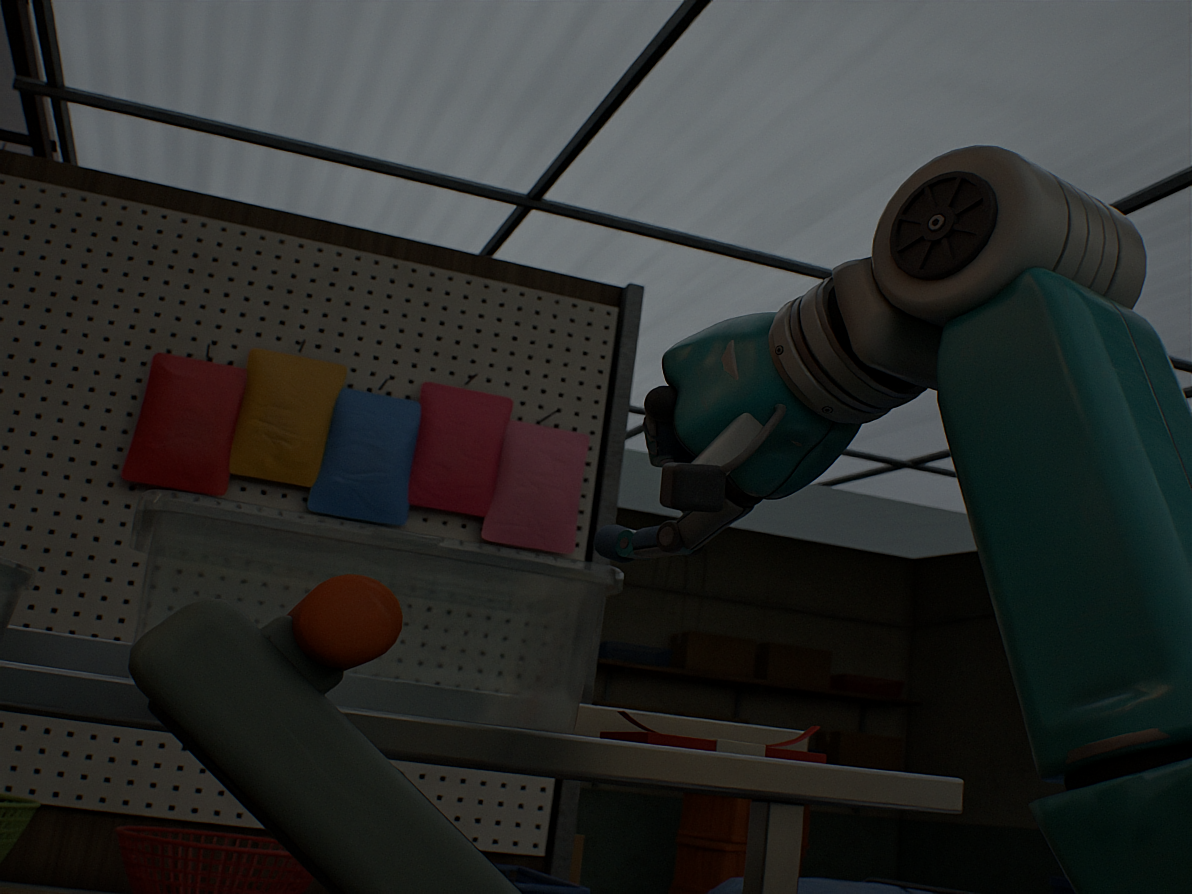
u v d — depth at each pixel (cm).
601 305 207.2
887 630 667.8
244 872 167.2
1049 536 33.9
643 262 323.4
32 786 158.6
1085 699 31.6
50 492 170.3
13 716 160.4
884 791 59.5
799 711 637.1
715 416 46.2
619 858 584.2
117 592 169.4
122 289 182.5
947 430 38.0
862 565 674.7
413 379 192.7
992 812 569.6
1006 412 36.2
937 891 134.5
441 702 70.2
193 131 276.2
